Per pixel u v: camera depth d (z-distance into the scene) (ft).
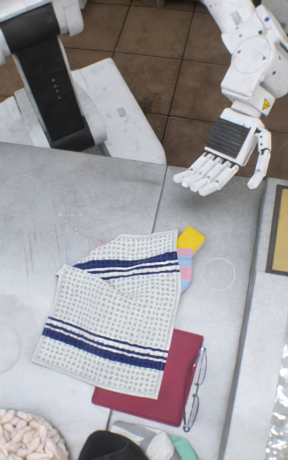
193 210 3.287
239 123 2.967
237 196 3.305
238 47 2.910
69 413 2.852
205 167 3.026
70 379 2.928
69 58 7.562
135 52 7.520
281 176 6.579
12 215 3.355
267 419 2.334
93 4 7.988
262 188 3.316
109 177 3.416
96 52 7.571
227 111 3.037
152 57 7.461
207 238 3.208
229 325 2.992
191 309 3.044
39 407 2.874
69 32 3.840
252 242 3.179
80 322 3.026
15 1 3.304
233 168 2.948
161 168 3.417
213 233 3.218
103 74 5.820
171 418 2.804
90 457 2.689
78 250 3.232
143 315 2.966
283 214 2.959
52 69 3.946
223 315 3.017
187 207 3.297
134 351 2.925
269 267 2.862
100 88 5.744
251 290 2.667
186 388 2.863
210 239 3.205
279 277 2.597
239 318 3.004
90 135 4.713
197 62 7.374
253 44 2.850
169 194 3.340
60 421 2.837
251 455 2.275
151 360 2.927
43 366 2.965
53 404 2.877
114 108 5.623
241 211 3.263
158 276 3.069
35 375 2.947
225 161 3.001
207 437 2.756
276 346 2.465
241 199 3.295
